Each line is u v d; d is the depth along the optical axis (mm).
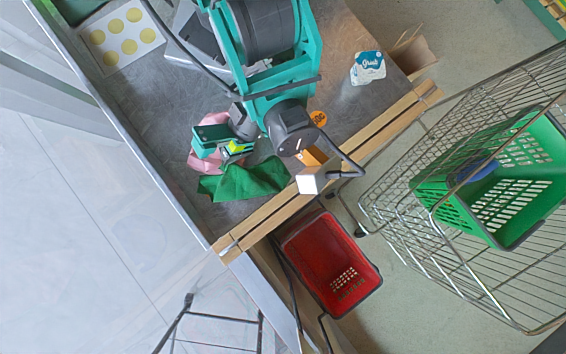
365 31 460
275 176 429
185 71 452
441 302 1269
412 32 1388
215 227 429
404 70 1195
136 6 460
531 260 1289
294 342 689
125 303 1260
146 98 447
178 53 439
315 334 777
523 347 1253
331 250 1087
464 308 1267
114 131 582
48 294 1262
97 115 521
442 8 1401
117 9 460
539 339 1257
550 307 1270
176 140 441
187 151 440
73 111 469
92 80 412
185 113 445
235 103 252
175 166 437
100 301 1260
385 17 1395
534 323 1263
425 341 1253
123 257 1279
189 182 435
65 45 411
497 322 1263
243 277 742
